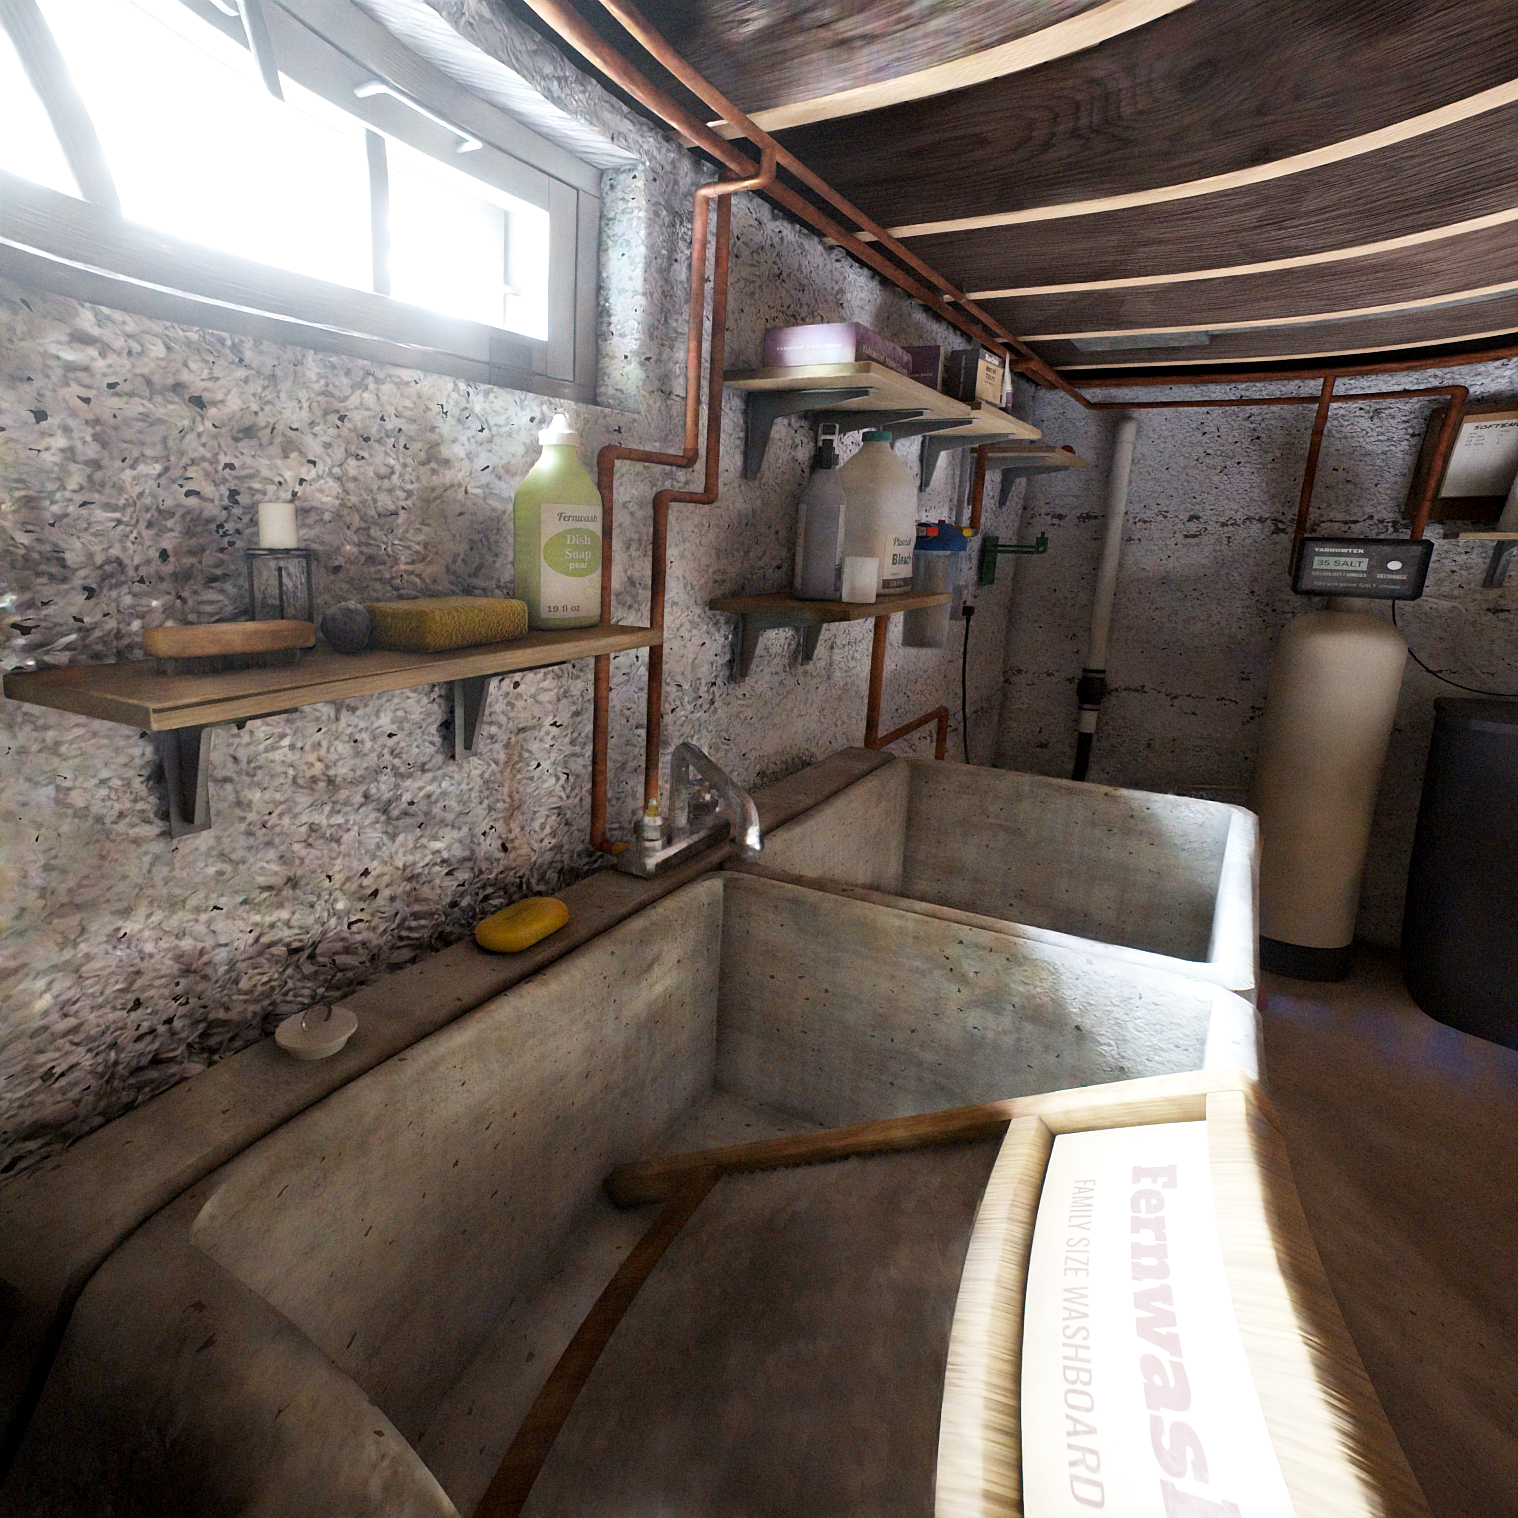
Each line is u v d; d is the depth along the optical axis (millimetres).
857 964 908
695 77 825
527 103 850
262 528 620
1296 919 2223
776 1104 984
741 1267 636
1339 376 2171
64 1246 503
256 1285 548
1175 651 2572
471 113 838
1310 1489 397
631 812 1148
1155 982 775
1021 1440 464
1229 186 1128
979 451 1957
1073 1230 534
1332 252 1391
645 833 966
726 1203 726
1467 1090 1907
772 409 1221
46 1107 614
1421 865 2174
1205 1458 431
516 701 934
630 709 1110
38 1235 512
